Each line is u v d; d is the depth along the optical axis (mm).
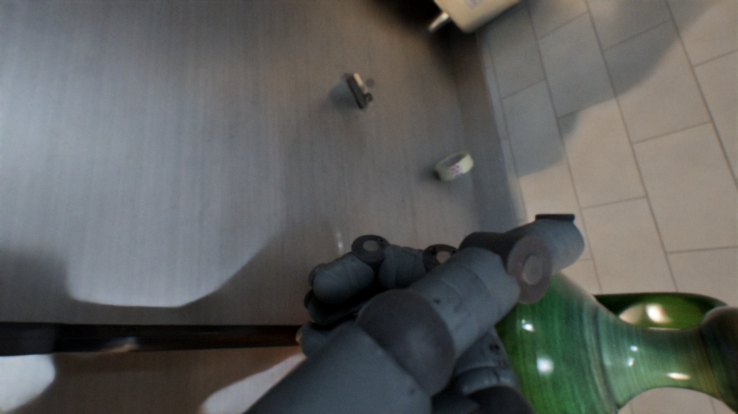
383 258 100
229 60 261
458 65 603
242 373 213
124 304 177
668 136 384
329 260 288
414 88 484
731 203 342
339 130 339
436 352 57
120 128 195
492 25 571
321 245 286
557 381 176
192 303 201
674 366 170
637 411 382
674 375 171
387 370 52
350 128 353
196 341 173
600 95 440
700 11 374
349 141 346
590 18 457
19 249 153
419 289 67
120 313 175
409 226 391
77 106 182
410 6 542
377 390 50
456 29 614
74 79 184
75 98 182
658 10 402
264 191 257
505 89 542
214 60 251
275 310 240
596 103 442
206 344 177
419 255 100
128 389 170
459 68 601
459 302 63
